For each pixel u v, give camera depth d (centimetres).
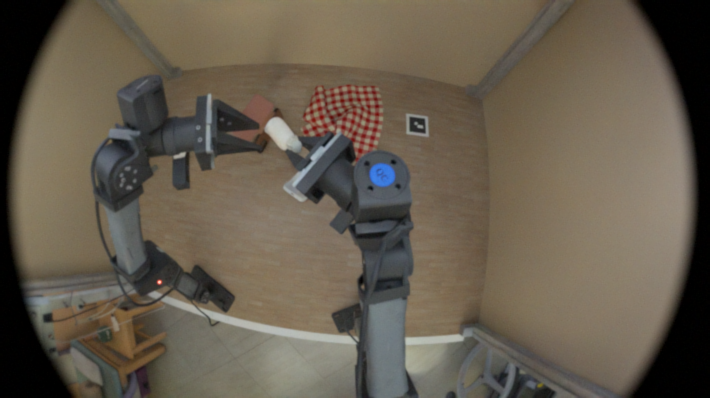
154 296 67.6
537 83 52.4
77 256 42.2
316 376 131.7
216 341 131.4
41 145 27.2
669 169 15.3
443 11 53.0
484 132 84.9
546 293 44.2
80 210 44.8
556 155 46.9
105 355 76.7
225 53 76.8
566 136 42.9
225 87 82.9
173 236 72.2
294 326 69.8
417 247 76.2
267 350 133.3
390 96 85.0
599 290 28.2
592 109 33.3
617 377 16.2
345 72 86.0
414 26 61.5
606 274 27.4
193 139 29.7
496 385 94.5
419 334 71.1
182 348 127.3
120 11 39.4
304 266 73.5
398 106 84.4
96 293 74.4
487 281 73.4
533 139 56.6
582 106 36.3
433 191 79.7
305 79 84.7
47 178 30.6
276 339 135.3
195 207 74.5
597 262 30.5
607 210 29.8
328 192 34.1
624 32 19.2
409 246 29.5
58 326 63.2
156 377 118.1
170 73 79.6
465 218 78.7
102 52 41.3
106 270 55.9
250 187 76.8
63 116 33.4
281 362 132.3
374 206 24.3
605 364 20.0
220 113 32.3
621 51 21.5
